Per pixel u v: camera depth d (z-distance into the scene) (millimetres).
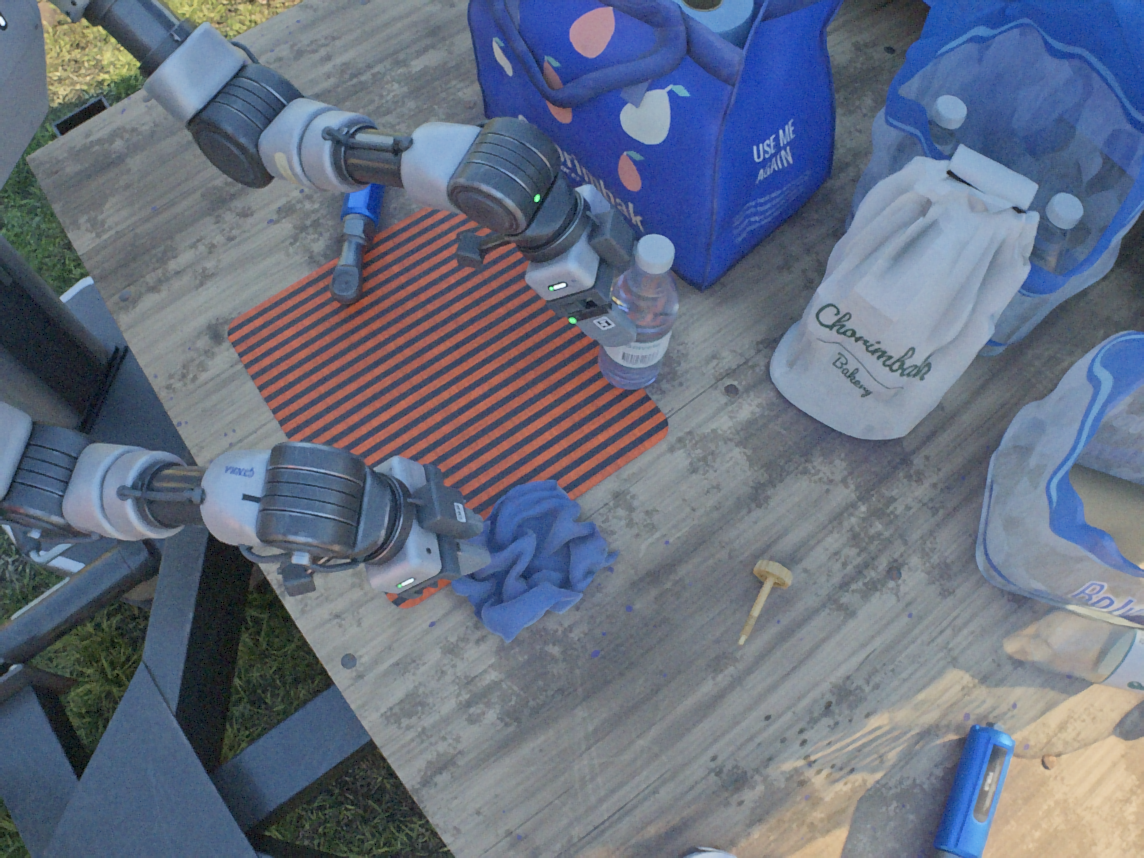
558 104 860
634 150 840
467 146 699
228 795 893
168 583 916
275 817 919
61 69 1857
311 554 613
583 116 856
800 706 790
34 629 963
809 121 872
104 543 1174
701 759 773
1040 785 758
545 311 945
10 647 955
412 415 899
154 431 1239
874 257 704
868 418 850
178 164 1028
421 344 930
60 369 1154
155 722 855
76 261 1659
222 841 812
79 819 816
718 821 752
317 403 904
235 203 1004
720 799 760
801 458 883
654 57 756
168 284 962
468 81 1073
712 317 944
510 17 835
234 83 803
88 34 1886
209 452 885
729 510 863
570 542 839
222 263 972
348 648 811
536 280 733
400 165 722
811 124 880
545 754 775
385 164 737
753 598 830
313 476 596
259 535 597
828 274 805
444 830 749
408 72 1080
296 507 589
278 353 926
